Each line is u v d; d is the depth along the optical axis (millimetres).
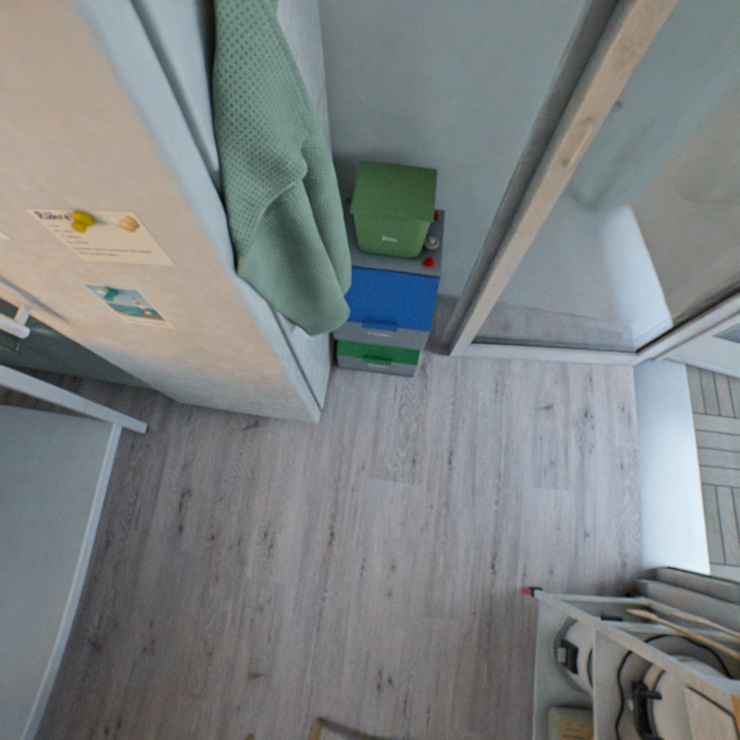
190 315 622
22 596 1043
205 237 412
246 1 296
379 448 1458
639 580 1278
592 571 1307
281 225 549
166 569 1288
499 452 1457
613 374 1571
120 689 1152
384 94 818
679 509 1377
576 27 477
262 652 1207
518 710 1154
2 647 999
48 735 1108
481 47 688
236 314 595
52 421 1231
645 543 1337
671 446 1462
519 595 1282
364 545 1339
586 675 966
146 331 724
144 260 469
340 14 664
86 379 1524
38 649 999
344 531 1354
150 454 1428
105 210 378
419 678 1188
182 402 1408
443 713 1150
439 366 1571
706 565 1307
